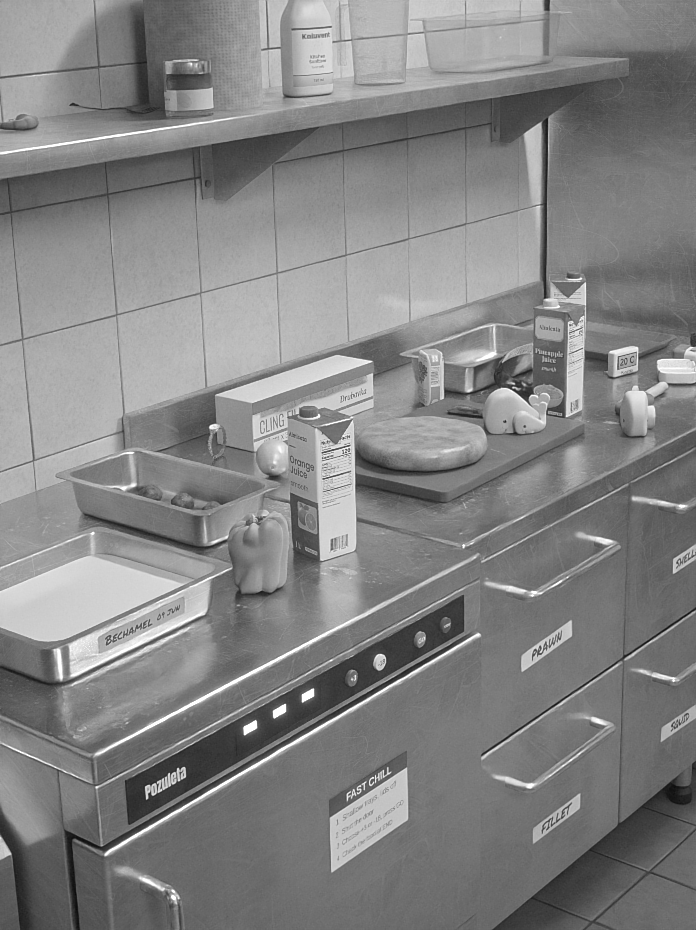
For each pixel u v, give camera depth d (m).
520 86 3.011
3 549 2.360
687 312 3.482
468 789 2.400
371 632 2.137
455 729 2.341
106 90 2.597
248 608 2.146
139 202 2.698
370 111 2.682
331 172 3.070
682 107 3.363
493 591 2.449
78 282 2.626
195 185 2.796
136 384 2.770
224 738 1.940
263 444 2.648
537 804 2.681
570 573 2.527
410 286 3.331
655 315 3.534
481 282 3.530
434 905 2.385
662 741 3.017
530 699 2.598
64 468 2.676
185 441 2.859
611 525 2.704
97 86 2.581
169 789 1.878
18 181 2.493
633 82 3.420
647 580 2.846
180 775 1.889
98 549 2.253
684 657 3.024
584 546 2.645
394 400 3.073
